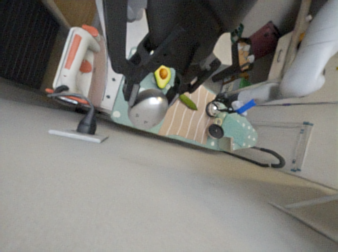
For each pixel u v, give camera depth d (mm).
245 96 408
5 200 59
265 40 1393
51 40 478
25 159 98
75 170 104
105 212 69
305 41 256
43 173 87
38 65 457
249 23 1457
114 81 430
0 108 267
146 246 57
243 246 74
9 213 53
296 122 1127
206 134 633
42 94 498
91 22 1018
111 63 85
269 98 351
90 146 185
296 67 271
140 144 340
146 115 141
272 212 139
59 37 621
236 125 734
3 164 84
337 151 889
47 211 59
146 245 57
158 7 68
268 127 1385
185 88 149
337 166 870
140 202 87
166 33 82
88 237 53
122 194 90
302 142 1080
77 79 324
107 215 67
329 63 1060
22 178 76
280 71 1006
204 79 148
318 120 1025
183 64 114
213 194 140
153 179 133
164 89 499
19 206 58
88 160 132
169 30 82
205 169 264
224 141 634
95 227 58
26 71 425
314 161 981
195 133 600
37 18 411
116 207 75
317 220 156
